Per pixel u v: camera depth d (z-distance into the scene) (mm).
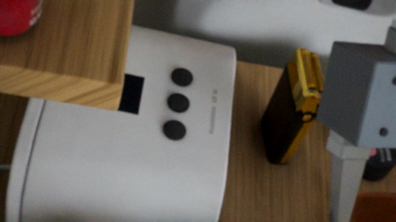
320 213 713
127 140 606
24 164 582
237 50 858
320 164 745
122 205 594
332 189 584
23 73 337
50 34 351
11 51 340
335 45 564
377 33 827
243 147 737
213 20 821
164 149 609
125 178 592
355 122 537
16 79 341
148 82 644
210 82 659
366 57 529
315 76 662
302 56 667
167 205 597
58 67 341
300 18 813
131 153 600
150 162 600
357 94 536
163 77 651
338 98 558
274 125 714
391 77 527
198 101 644
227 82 663
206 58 674
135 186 592
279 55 862
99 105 354
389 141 545
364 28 822
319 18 812
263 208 702
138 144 606
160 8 809
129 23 366
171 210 598
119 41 358
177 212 598
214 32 836
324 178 737
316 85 654
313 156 749
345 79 551
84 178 587
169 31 837
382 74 523
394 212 643
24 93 349
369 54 538
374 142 540
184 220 602
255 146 740
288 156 720
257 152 737
